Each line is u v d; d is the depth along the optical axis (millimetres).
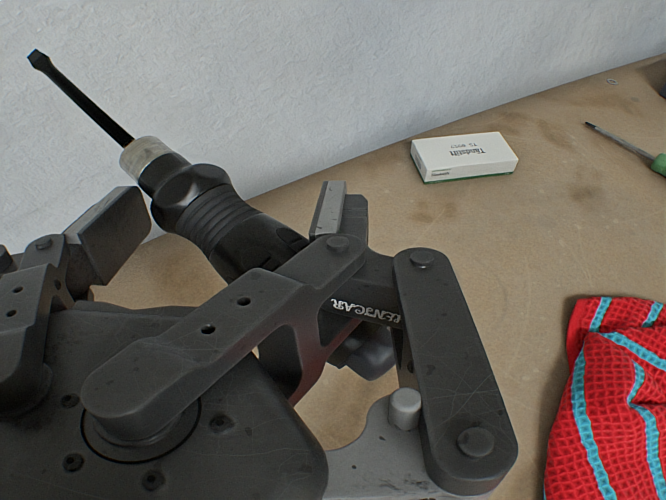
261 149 393
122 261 134
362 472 58
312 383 97
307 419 304
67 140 278
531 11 414
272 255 125
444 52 407
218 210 132
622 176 456
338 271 91
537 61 497
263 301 76
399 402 61
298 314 82
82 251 115
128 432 54
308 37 318
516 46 453
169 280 380
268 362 95
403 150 480
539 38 460
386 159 471
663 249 391
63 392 64
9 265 106
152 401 55
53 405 61
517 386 315
